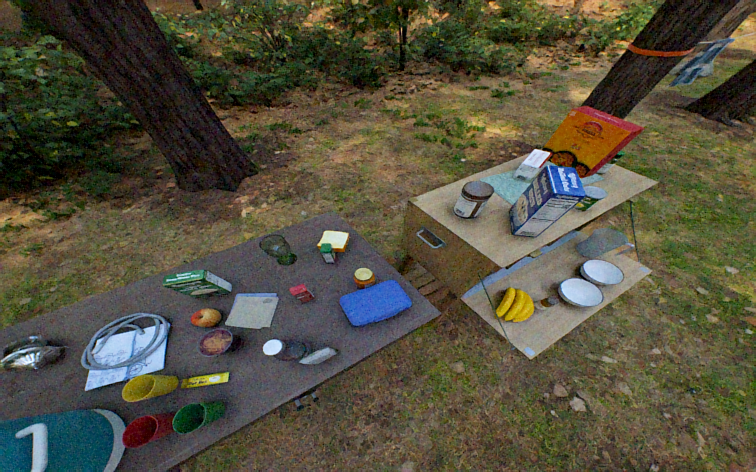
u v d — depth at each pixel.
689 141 3.008
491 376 1.436
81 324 0.825
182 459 0.611
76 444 0.534
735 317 1.642
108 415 0.647
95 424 0.594
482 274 0.777
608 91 1.773
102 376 0.715
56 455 0.496
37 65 1.626
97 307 0.863
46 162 2.458
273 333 0.803
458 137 3.098
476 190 0.697
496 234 0.752
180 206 2.350
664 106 3.609
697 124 3.271
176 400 0.689
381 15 3.747
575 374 1.440
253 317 0.824
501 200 0.847
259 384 0.712
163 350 0.764
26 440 0.476
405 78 4.319
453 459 1.212
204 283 0.778
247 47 5.219
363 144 3.021
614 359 1.488
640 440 1.250
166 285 0.737
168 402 0.686
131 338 0.780
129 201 2.398
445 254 0.887
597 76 4.362
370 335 0.797
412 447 1.241
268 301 0.858
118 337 0.782
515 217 0.748
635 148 2.919
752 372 1.440
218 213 2.289
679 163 2.727
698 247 2.008
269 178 2.609
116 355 0.752
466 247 0.754
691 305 1.699
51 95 3.302
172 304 0.868
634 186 0.888
